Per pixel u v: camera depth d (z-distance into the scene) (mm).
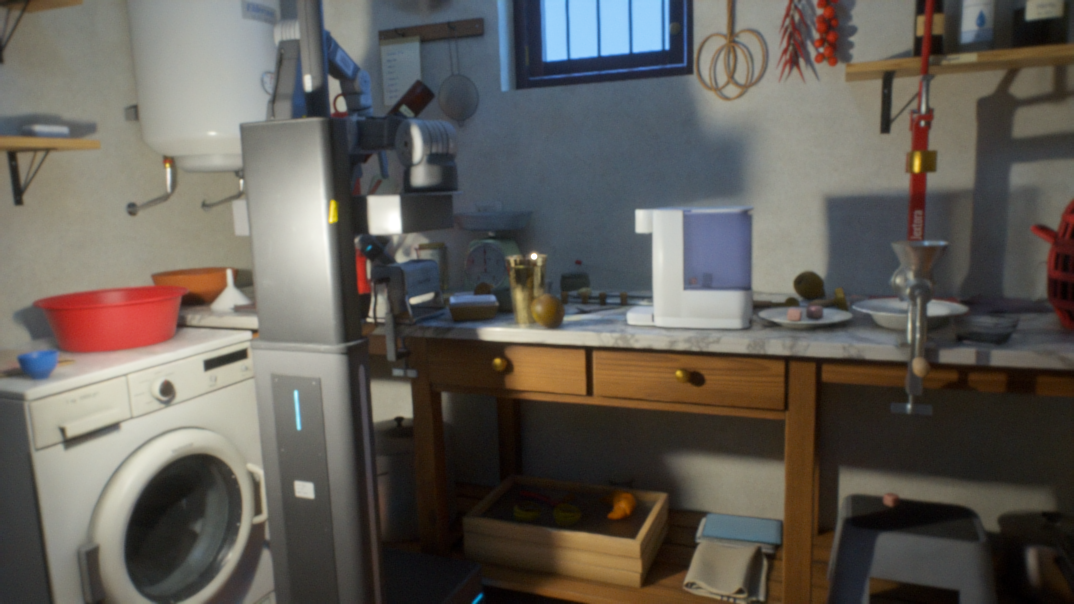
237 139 2137
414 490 2174
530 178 2366
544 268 1786
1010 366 1454
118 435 1628
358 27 2509
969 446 2019
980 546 1618
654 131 2199
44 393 1472
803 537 1645
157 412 1720
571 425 2447
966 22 1766
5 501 1516
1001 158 1888
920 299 1362
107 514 1575
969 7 1757
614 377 1742
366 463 1568
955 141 1920
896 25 1928
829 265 2078
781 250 2119
